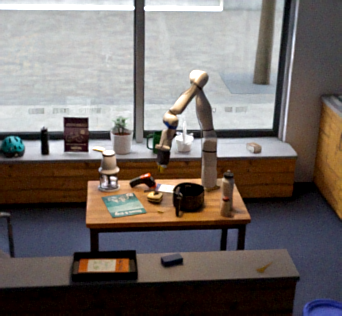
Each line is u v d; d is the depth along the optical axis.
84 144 5.122
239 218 3.576
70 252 4.575
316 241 4.820
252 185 5.295
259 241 4.797
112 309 2.832
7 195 5.088
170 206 3.694
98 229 3.529
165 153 3.655
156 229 3.570
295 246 4.741
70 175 5.079
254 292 2.880
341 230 4.994
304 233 4.933
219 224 3.601
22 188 5.078
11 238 3.740
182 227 3.583
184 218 3.559
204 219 3.554
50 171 5.047
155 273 2.846
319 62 5.236
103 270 2.829
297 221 5.117
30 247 4.625
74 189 5.131
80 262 2.887
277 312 2.939
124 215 3.563
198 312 2.890
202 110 3.738
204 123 3.793
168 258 2.922
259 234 4.899
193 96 3.660
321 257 4.603
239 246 3.662
